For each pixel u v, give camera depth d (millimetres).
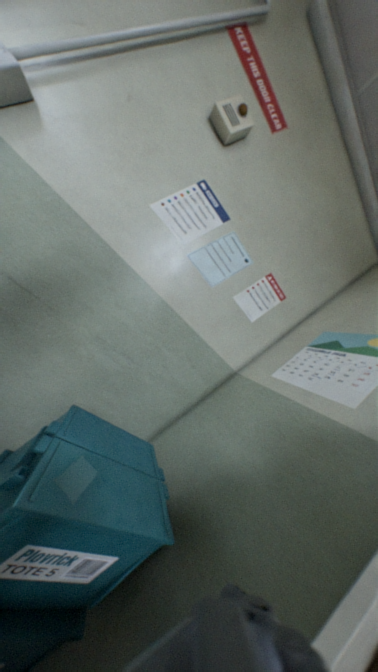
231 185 718
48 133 496
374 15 685
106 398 688
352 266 1096
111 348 661
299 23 701
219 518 417
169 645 61
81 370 637
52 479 297
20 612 285
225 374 882
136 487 414
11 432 592
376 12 679
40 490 272
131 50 529
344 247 1037
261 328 914
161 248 662
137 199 605
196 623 70
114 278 623
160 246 660
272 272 875
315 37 731
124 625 347
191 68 594
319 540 316
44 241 535
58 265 558
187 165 644
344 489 355
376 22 692
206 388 855
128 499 371
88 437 440
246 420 619
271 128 736
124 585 399
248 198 756
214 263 751
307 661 61
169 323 727
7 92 436
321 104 805
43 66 470
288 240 876
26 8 442
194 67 597
